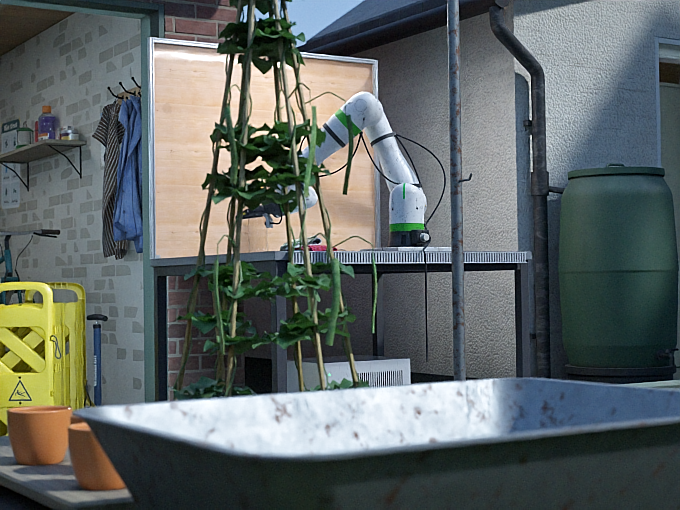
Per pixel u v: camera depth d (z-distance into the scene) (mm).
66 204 7253
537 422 2018
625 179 5321
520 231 5635
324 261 4314
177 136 5277
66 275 7250
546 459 1376
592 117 5898
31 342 5270
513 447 1339
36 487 1972
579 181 5434
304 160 2594
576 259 5379
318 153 4753
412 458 1267
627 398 1877
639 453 1458
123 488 1949
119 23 6526
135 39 6330
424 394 1993
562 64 5805
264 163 5500
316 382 4679
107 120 6413
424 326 6254
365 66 5806
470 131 5928
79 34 7063
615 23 6000
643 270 5265
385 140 4884
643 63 6094
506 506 1374
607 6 5974
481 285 5853
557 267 5748
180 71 5294
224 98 2527
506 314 5693
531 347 5648
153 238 5187
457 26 4188
